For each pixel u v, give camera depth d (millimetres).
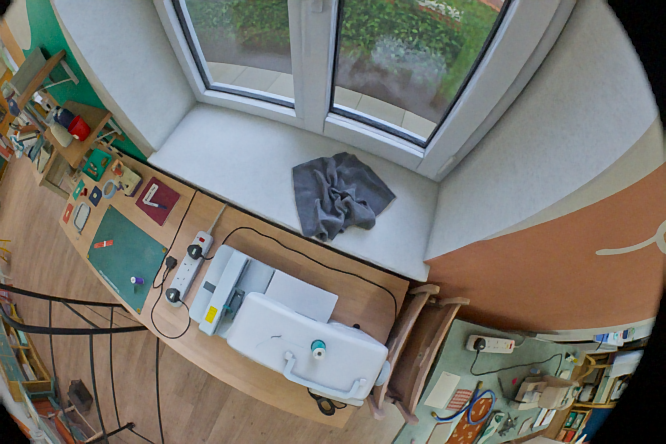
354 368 375
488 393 528
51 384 694
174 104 659
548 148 186
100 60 312
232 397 1136
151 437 879
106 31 275
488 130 380
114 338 1211
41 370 732
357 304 689
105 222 781
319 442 1006
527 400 401
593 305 236
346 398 345
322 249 755
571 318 396
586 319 326
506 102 298
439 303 713
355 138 599
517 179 257
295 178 630
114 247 741
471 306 803
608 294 158
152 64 484
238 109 722
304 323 414
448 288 677
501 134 328
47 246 1448
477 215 360
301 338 401
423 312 849
